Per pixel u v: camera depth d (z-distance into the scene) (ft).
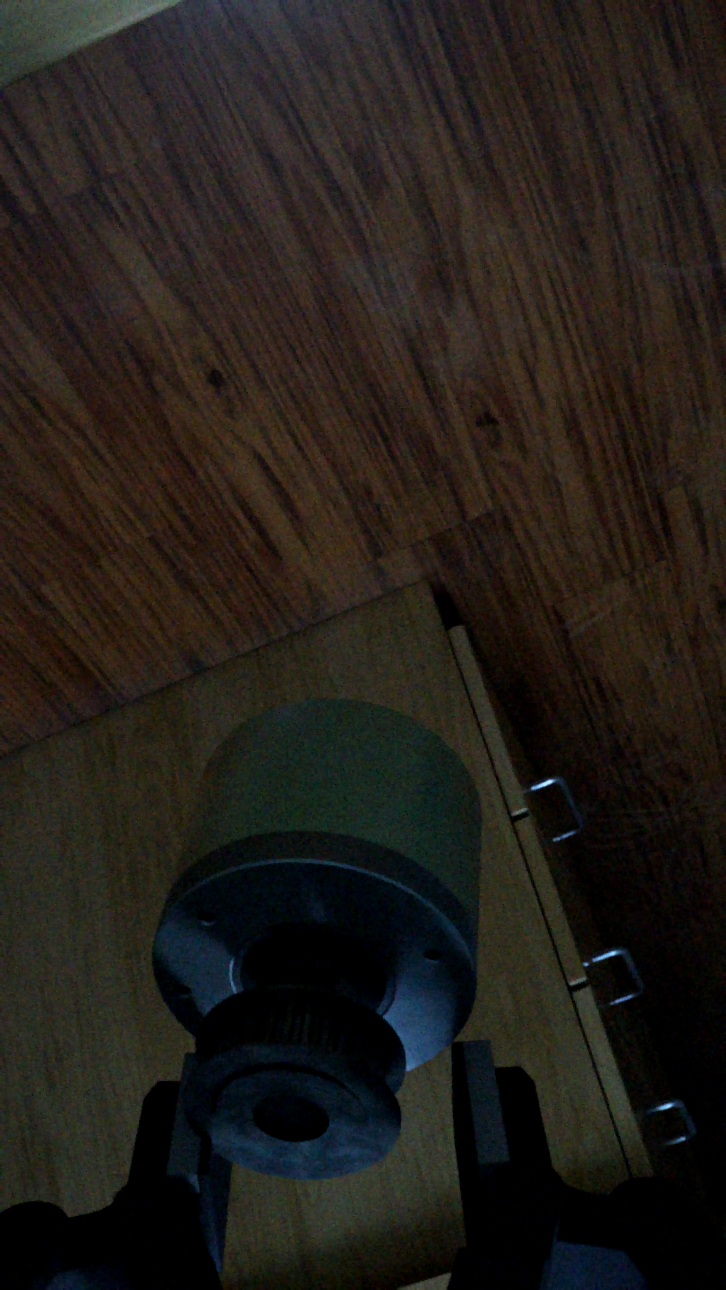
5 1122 4.226
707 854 6.948
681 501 4.910
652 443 4.658
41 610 4.618
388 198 3.713
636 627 5.403
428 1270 3.527
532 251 3.952
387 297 3.972
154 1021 4.264
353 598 4.920
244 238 3.712
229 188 3.580
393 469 4.496
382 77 3.420
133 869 4.630
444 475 4.566
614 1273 0.633
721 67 3.581
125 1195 0.657
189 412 4.133
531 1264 0.579
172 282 3.769
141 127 3.380
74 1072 4.251
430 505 4.657
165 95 3.326
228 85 3.345
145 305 3.806
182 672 5.015
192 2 3.145
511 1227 0.625
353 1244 3.638
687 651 5.597
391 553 4.790
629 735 5.961
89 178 3.458
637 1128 3.574
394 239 3.822
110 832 4.753
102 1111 4.137
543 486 4.704
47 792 4.957
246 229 3.692
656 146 3.749
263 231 3.709
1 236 3.525
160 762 4.855
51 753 5.058
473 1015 3.921
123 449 4.182
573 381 4.372
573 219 3.892
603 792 6.262
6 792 5.027
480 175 3.716
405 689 4.671
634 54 3.504
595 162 3.754
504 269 3.982
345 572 4.811
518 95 3.541
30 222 3.515
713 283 4.177
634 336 4.280
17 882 4.768
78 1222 0.659
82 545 4.440
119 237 3.618
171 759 4.845
